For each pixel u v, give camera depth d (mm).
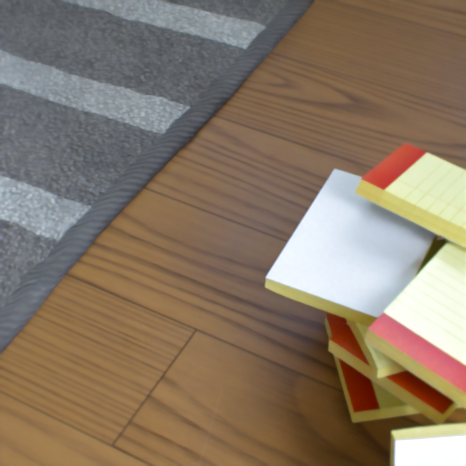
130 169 703
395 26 840
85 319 618
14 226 664
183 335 607
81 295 632
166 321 615
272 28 828
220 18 838
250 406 570
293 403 570
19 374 588
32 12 852
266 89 781
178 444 552
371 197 559
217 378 584
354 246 560
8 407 572
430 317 511
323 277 543
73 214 674
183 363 592
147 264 650
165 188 702
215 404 571
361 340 530
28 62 801
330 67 801
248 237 666
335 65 802
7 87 774
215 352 598
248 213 682
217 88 767
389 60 806
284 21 835
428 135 738
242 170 714
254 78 792
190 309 622
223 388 579
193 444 552
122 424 562
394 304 514
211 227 673
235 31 823
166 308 623
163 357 596
